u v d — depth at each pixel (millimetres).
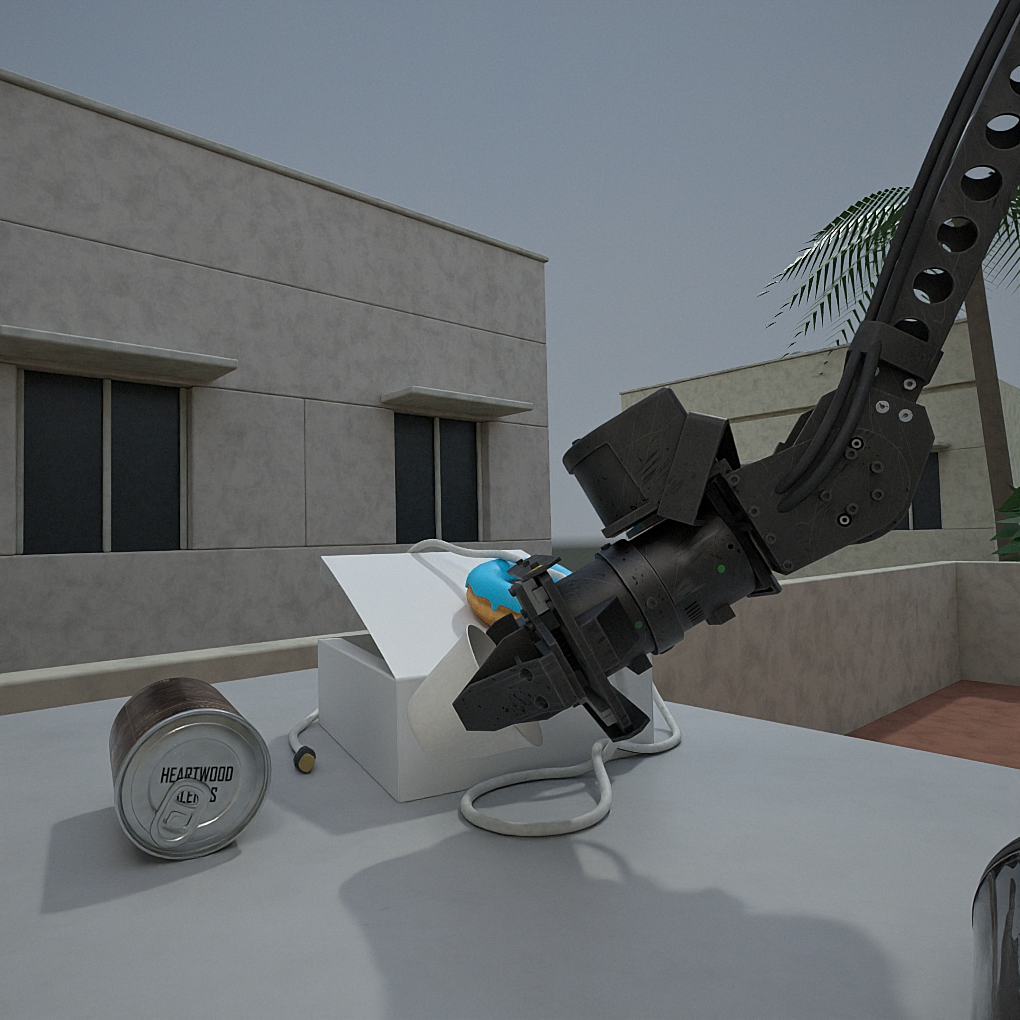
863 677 3788
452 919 302
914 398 350
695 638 2773
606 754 478
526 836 384
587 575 369
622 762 505
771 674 3148
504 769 470
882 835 375
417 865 353
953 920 293
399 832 393
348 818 415
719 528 364
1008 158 345
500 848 370
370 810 426
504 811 420
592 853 362
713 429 351
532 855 361
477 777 461
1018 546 5753
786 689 3231
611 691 323
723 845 368
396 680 439
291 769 506
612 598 347
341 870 350
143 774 358
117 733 413
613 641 328
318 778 486
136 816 356
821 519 338
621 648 330
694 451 354
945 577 4718
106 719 664
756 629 3081
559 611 323
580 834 385
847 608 3697
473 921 301
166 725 365
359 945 285
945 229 377
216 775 376
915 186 343
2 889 338
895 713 3992
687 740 554
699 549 361
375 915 307
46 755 554
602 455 373
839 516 336
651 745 519
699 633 2793
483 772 463
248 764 384
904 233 344
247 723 383
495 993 253
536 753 481
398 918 304
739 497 347
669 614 355
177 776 367
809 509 339
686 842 372
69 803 449
